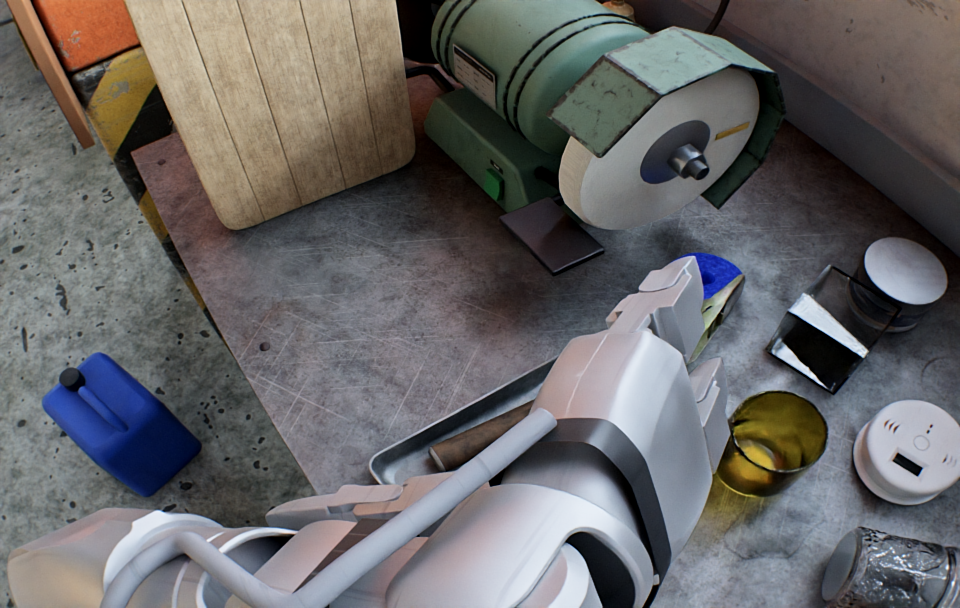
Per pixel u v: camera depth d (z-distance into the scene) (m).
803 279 0.731
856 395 0.650
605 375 0.229
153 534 0.226
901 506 0.582
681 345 0.277
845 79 0.823
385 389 0.668
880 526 0.572
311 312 0.719
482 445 0.607
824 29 0.803
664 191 0.666
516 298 0.724
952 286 0.722
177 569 0.203
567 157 0.584
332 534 0.200
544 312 0.713
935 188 0.728
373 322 0.711
